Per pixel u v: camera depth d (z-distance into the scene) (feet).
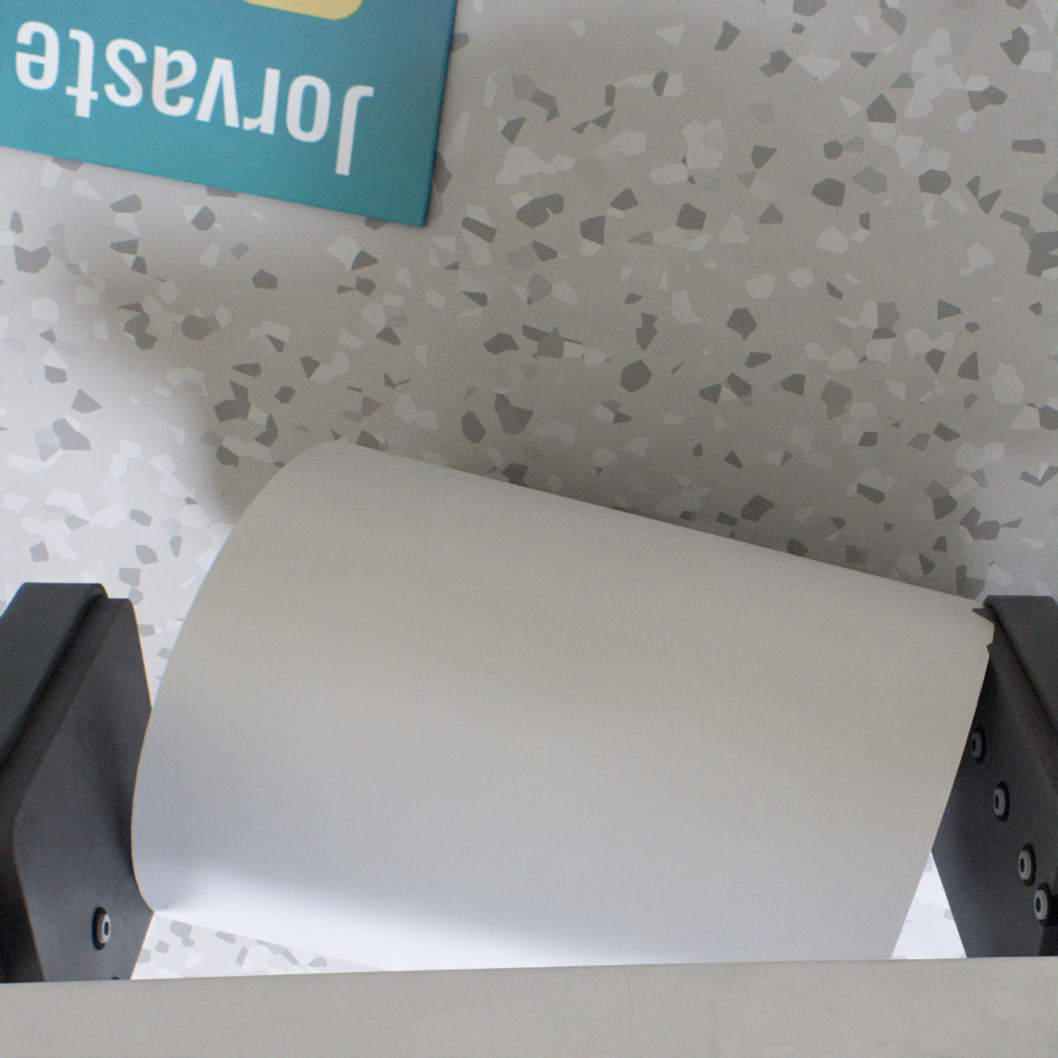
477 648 0.429
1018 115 0.512
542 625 0.435
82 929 0.403
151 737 0.423
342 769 0.425
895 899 0.433
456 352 0.545
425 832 0.430
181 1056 0.236
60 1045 0.236
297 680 0.423
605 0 0.505
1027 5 0.500
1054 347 0.537
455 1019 0.247
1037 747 0.416
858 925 0.435
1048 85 0.508
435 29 0.506
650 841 0.429
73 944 0.396
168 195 0.531
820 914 0.434
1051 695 0.433
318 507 0.444
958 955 0.620
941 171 0.519
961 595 0.569
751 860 0.430
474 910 0.440
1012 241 0.526
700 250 0.530
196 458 0.562
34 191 0.532
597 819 0.428
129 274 0.540
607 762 0.427
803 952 0.439
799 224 0.526
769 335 0.539
